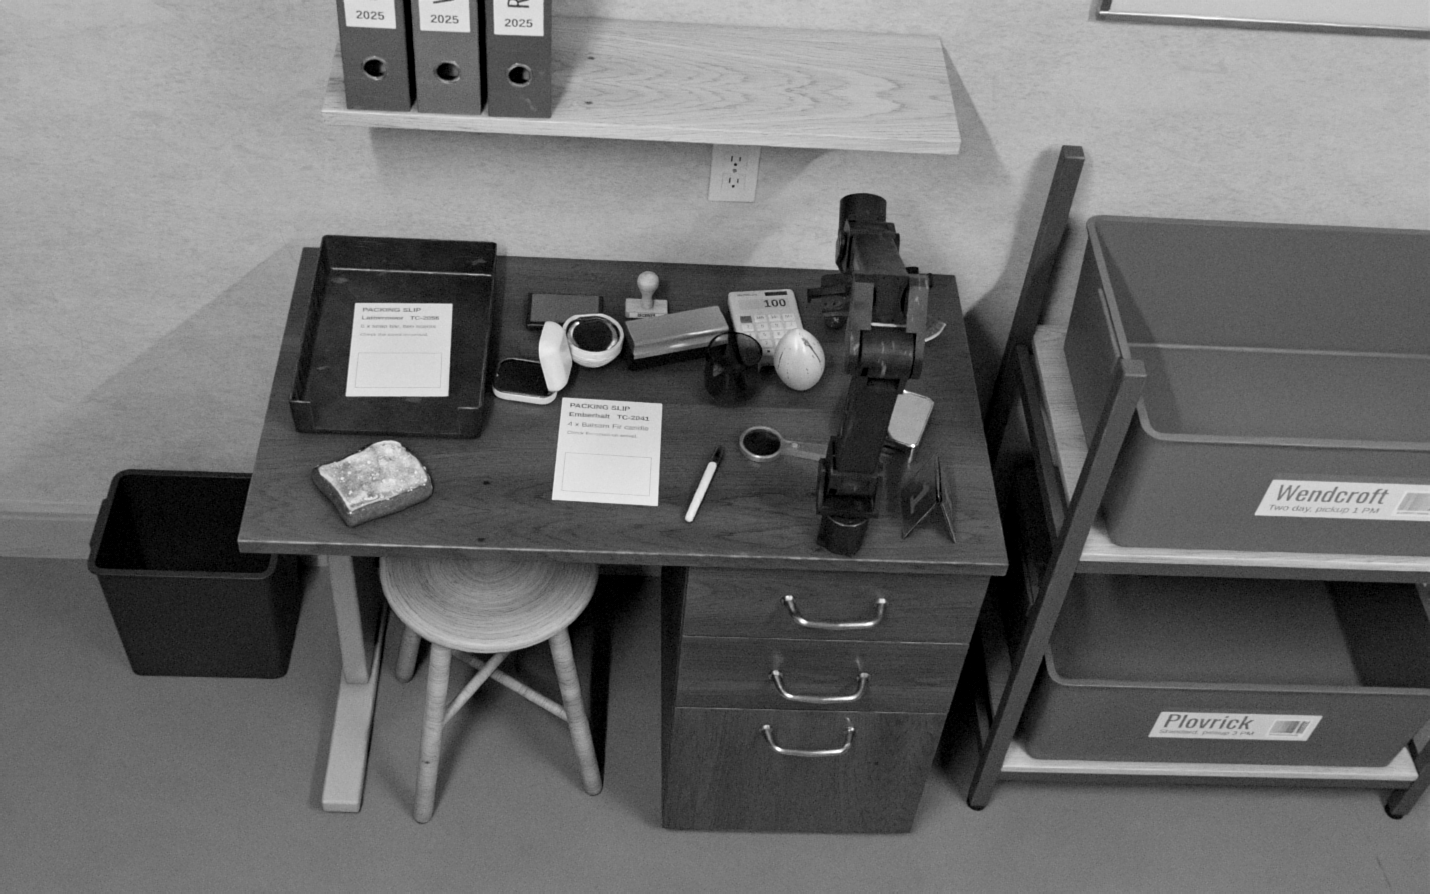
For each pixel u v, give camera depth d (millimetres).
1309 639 2916
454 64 2004
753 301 2468
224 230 2485
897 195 2463
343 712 2790
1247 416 2503
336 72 2100
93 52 2255
